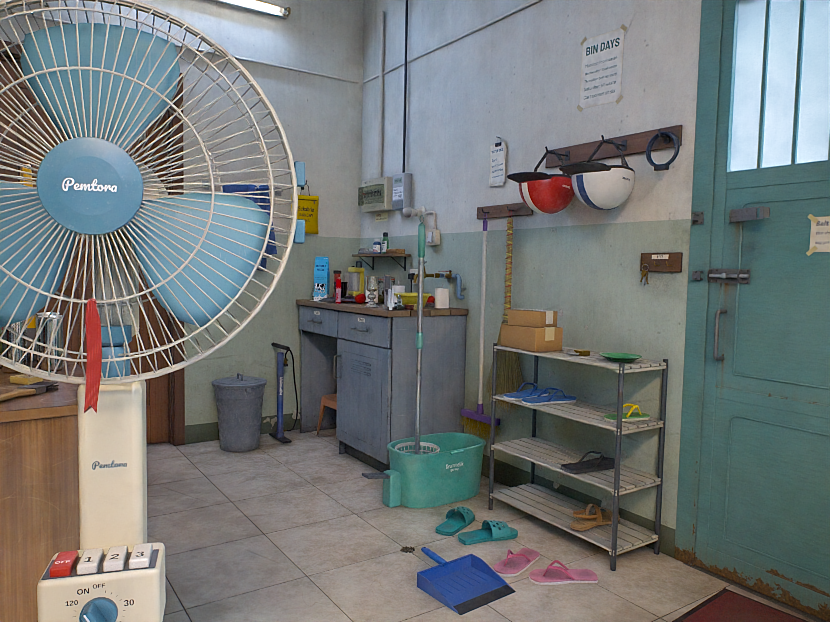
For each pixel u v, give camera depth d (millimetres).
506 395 2675
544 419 2874
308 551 2337
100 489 763
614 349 2544
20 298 716
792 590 1998
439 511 2749
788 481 2004
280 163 3905
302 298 4046
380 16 3916
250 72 3764
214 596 2006
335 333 3530
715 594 2073
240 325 764
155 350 706
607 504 2590
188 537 2437
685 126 2266
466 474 2875
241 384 3513
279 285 3955
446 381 3271
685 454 2290
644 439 2437
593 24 2597
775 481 2037
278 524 2576
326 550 2348
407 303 3256
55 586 685
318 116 4023
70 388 1322
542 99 2842
